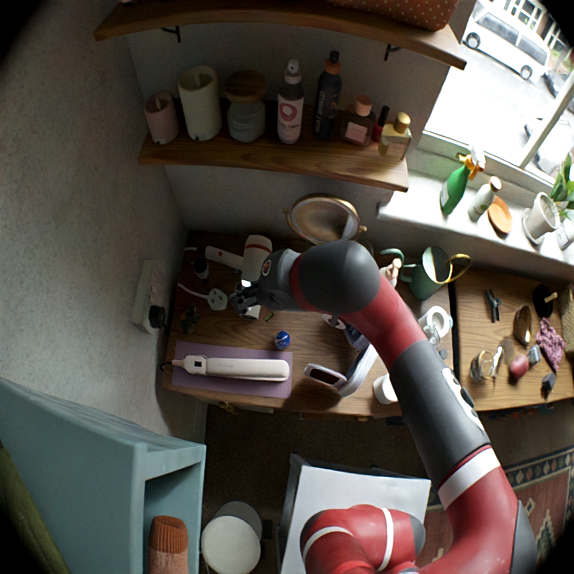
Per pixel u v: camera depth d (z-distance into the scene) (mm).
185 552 287
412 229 938
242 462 1453
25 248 307
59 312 402
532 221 823
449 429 329
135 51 489
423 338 456
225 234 1014
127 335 670
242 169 799
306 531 518
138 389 739
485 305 976
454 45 320
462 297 980
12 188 263
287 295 505
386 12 308
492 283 1008
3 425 138
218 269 972
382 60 493
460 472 292
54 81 297
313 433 1524
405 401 410
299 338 916
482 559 199
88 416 289
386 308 468
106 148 491
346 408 856
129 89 526
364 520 542
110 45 412
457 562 212
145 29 314
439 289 995
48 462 137
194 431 1334
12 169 257
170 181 852
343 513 559
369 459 1486
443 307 974
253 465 1452
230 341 901
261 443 1493
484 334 939
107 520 132
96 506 134
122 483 142
